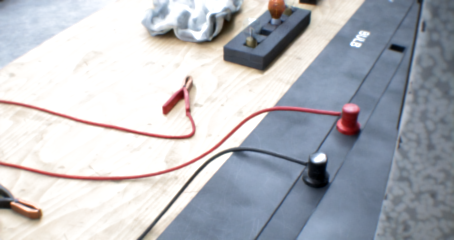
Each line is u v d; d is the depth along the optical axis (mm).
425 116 219
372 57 612
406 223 250
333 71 589
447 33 197
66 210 539
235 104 680
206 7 832
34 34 2946
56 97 707
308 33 831
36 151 617
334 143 488
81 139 633
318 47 794
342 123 500
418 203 241
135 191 559
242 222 415
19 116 675
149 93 707
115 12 914
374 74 582
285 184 447
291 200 432
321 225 409
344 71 589
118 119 662
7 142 632
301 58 769
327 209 422
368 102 539
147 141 626
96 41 830
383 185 441
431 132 221
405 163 235
